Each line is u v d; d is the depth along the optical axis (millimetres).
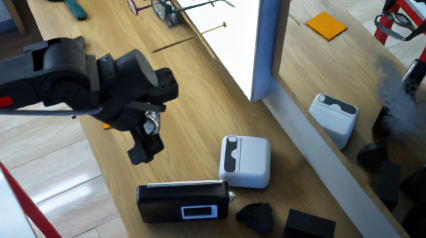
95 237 1671
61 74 553
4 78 555
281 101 983
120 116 667
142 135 714
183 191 832
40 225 1341
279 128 1033
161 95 673
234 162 925
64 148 1894
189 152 1000
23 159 1867
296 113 939
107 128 1040
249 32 867
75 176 1817
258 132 1028
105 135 1029
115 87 608
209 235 890
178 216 879
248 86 985
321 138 881
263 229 878
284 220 905
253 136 1022
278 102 1000
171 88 680
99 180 1806
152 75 640
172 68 1143
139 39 1203
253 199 933
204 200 825
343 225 898
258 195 938
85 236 1673
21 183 1803
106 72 602
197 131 1032
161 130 1035
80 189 1784
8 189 968
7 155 1879
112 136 1027
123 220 910
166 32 1217
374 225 828
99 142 1018
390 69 588
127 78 605
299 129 956
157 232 895
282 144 1008
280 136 1021
